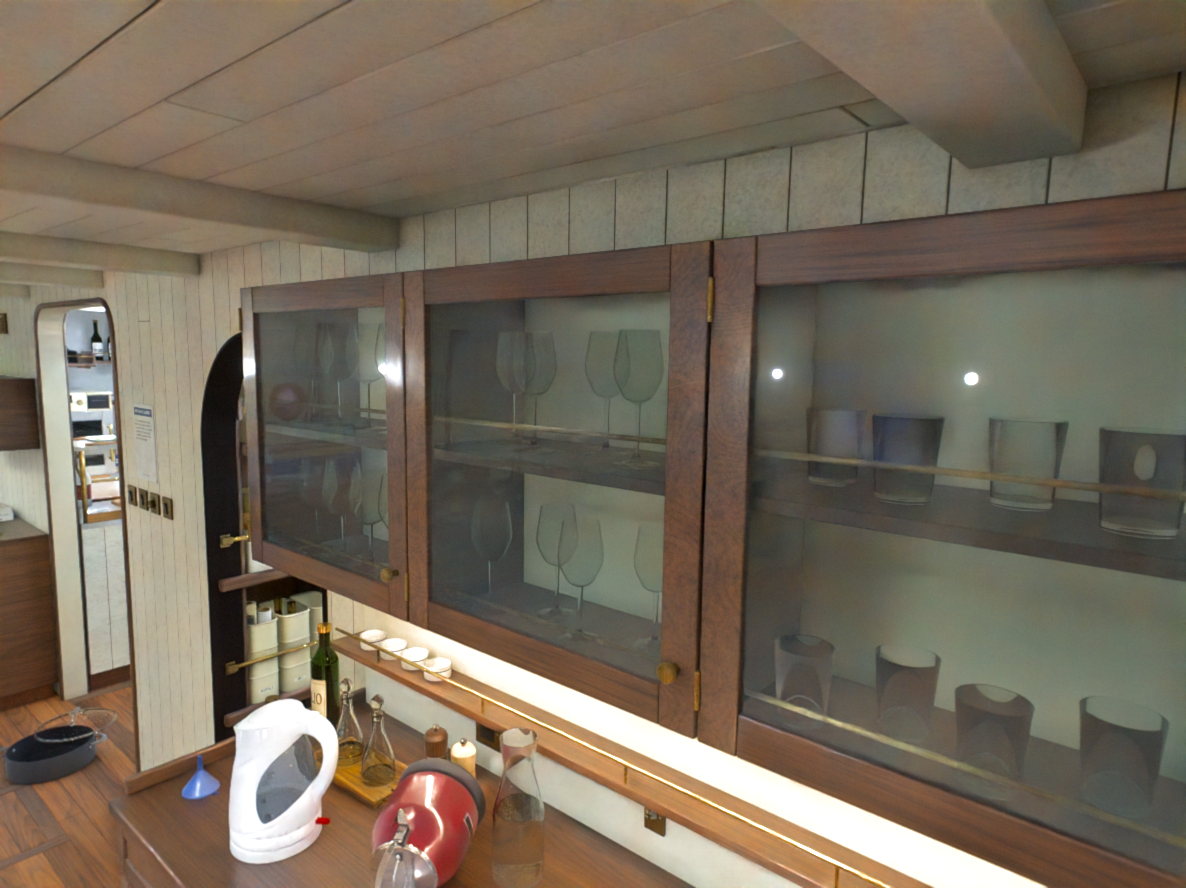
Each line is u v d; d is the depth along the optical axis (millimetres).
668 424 903
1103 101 837
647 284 907
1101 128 840
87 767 3269
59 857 2699
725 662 878
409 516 1272
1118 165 833
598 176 1269
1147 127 814
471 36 723
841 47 570
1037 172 882
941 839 733
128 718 3699
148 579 2951
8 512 4096
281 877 1300
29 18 710
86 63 817
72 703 3851
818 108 913
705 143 1066
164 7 679
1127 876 636
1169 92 801
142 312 2758
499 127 1007
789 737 832
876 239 725
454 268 1141
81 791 3094
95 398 5308
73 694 3910
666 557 922
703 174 1173
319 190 1421
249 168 1262
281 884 1283
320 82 854
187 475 2616
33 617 3808
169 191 1330
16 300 3847
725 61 774
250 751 1330
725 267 835
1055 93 713
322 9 674
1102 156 841
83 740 3430
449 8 666
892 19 523
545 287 1019
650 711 960
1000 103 689
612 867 1334
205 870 1317
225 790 1552
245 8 676
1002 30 550
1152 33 703
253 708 2677
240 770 1337
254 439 1625
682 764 1285
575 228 1356
